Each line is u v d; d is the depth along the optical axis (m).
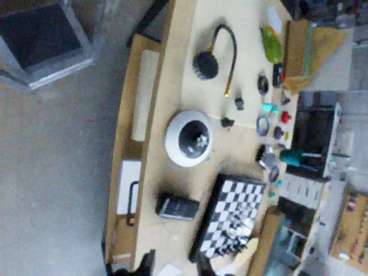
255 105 0.564
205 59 0.373
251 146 0.584
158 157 0.376
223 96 0.465
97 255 1.177
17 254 0.863
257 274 0.730
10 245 0.838
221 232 0.520
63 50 0.704
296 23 0.614
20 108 0.806
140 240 0.377
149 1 1.125
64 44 0.702
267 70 0.586
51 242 0.977
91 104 1.032
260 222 0.742
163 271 0.433
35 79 0.727
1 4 0.674
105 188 1.161
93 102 1.038
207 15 0.394
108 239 0.980
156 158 0.373
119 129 0.940
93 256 1.159
